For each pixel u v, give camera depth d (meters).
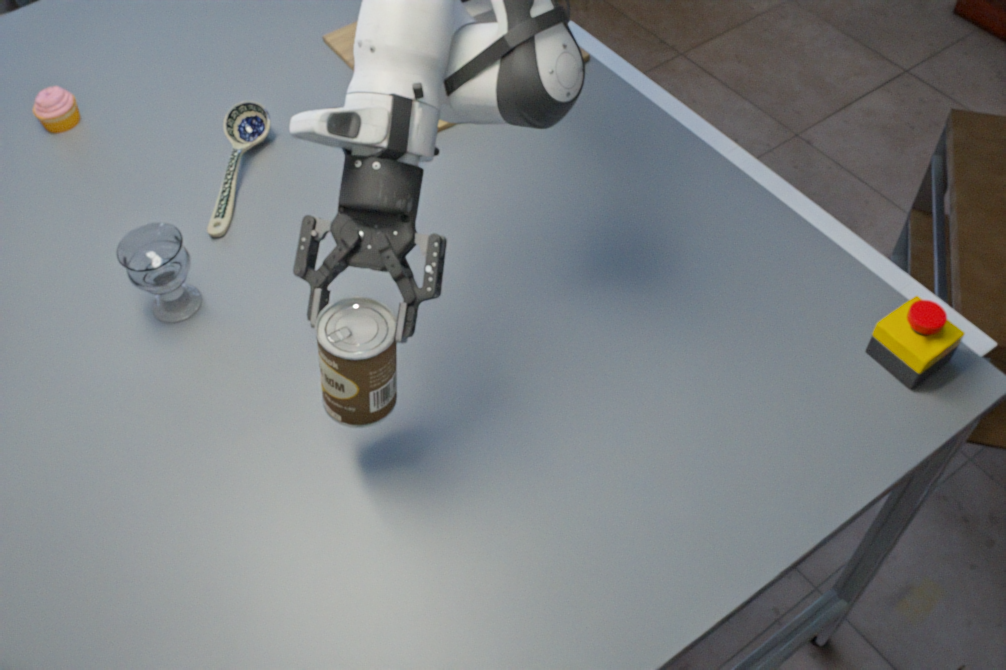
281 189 1.270
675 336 1.092
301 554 0.944
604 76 1.391
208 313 1.142
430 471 0.997
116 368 1.097
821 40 2.742
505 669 0.866
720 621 0.887
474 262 1.175
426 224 1.219
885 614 1.695
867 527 1.801
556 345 1.091
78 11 1.559
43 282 1.185
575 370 1.069
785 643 1.463
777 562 0.918
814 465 0.982
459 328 1.112
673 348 1.082
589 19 2.847
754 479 0.975
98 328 1.135
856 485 0.966
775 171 2.411
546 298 1.135
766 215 1.205
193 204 1.260
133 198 1.272
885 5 2.840
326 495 0.984
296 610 0.908
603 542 0.939
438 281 0.880
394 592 0.916
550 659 0.870
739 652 1.666
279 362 1.092
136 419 1.052
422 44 0.839
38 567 0.945
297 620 0.902
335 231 0.882
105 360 1.104
